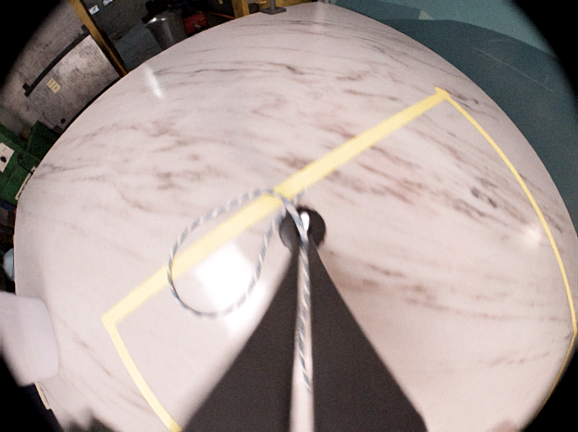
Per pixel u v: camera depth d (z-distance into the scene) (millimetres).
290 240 184
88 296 177
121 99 298
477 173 209
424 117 240
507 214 188
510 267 165
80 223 211
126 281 184
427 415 122
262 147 227
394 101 250
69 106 694
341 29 340
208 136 238
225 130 239
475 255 176
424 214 195
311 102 249
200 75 289
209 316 169
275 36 328
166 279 184
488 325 147
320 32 332
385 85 262
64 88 577
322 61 285
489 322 148
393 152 220
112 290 180
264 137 232
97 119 288
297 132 232
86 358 148
